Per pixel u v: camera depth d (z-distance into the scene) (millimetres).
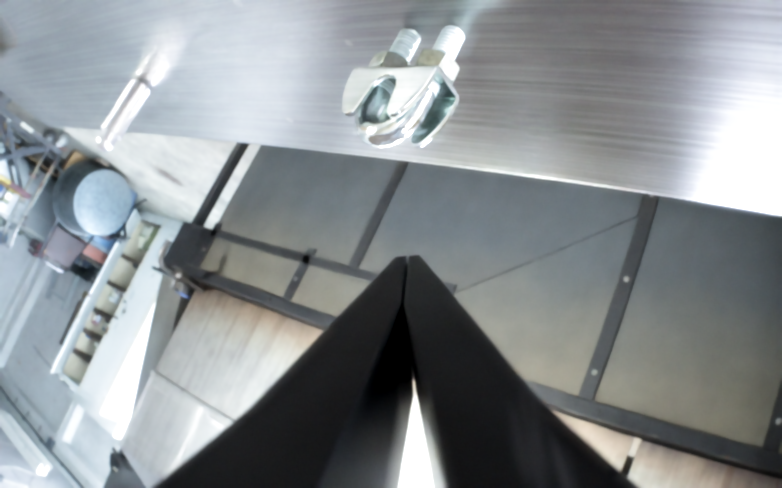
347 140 239
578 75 144
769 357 1221
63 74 316
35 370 6970
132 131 360
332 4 160
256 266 2183
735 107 126
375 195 2062
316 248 2079
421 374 59
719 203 163
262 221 2286
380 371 65
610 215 1602
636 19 118
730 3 101
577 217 1650
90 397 5330
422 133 144
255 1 174
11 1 248
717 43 112
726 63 116
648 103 140
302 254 2090
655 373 1347
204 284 2313
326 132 240
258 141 282
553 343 1513
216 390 2022
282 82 216
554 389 1429
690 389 1286
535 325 1561
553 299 1571
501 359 60
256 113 252
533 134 177
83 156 5067
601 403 1356
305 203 2215
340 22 167
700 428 1233
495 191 1828
